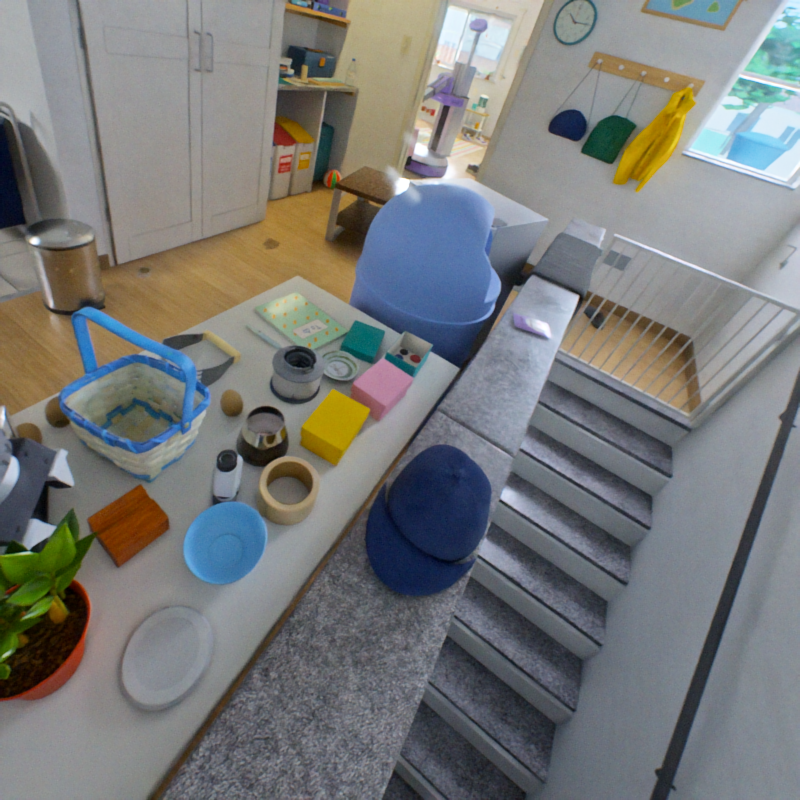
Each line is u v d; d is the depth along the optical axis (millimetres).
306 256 2835
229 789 382
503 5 7160
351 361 955
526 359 1045
